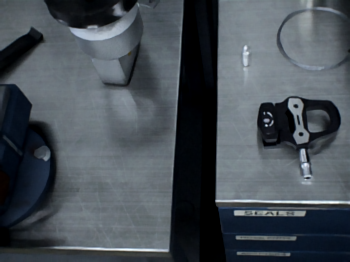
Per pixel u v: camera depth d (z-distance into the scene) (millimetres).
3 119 551
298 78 609
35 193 564
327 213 558
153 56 659
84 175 583
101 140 604
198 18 1191
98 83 649
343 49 622
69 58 678
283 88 605
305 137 546
